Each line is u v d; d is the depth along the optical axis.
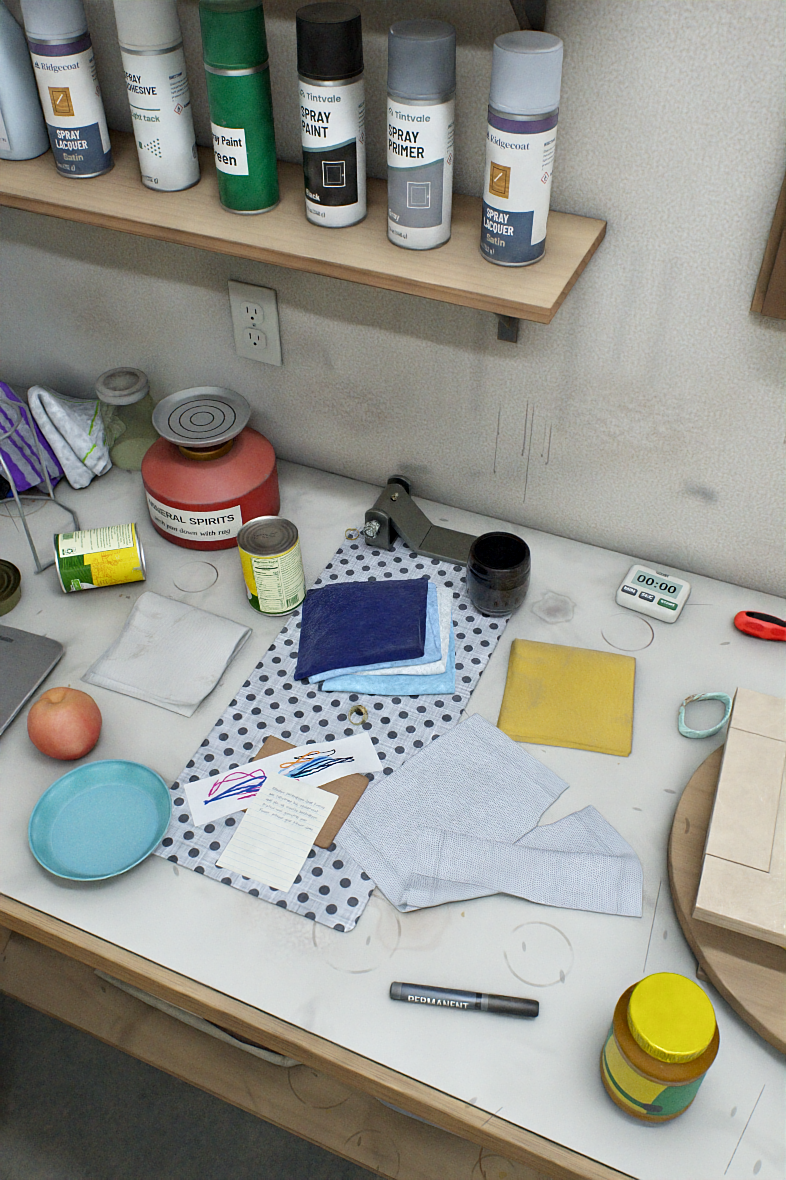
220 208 1.161
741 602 1.360
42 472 1.486
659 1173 0.886
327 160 1.075
